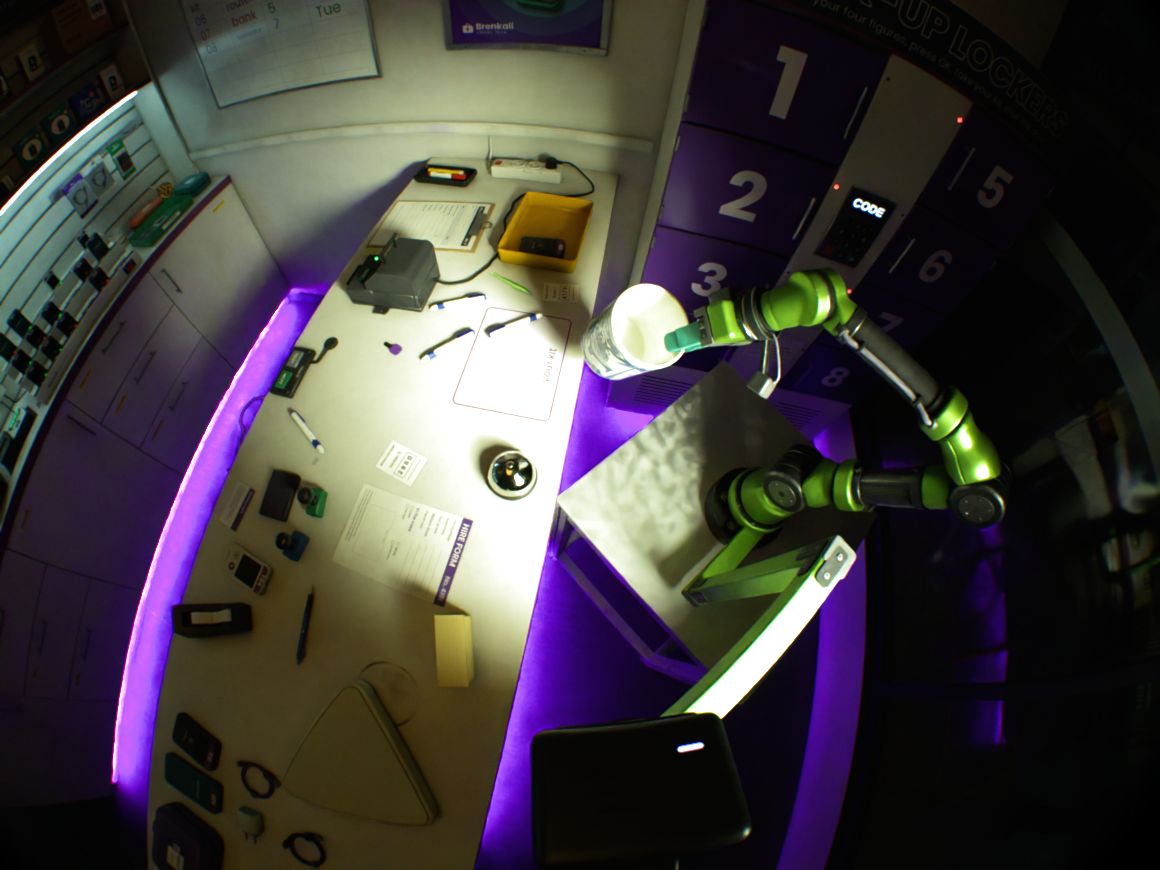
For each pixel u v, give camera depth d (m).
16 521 0.547
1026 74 0.262
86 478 0.885
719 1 0.445
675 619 0.677
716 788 0.114
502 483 0.631
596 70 0.901
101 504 0.954
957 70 0.354
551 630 1.338
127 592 1.042
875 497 0.435
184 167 1.254
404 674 0.510
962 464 0.294
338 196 1.424
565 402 0.754
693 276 1.010
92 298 0.881
